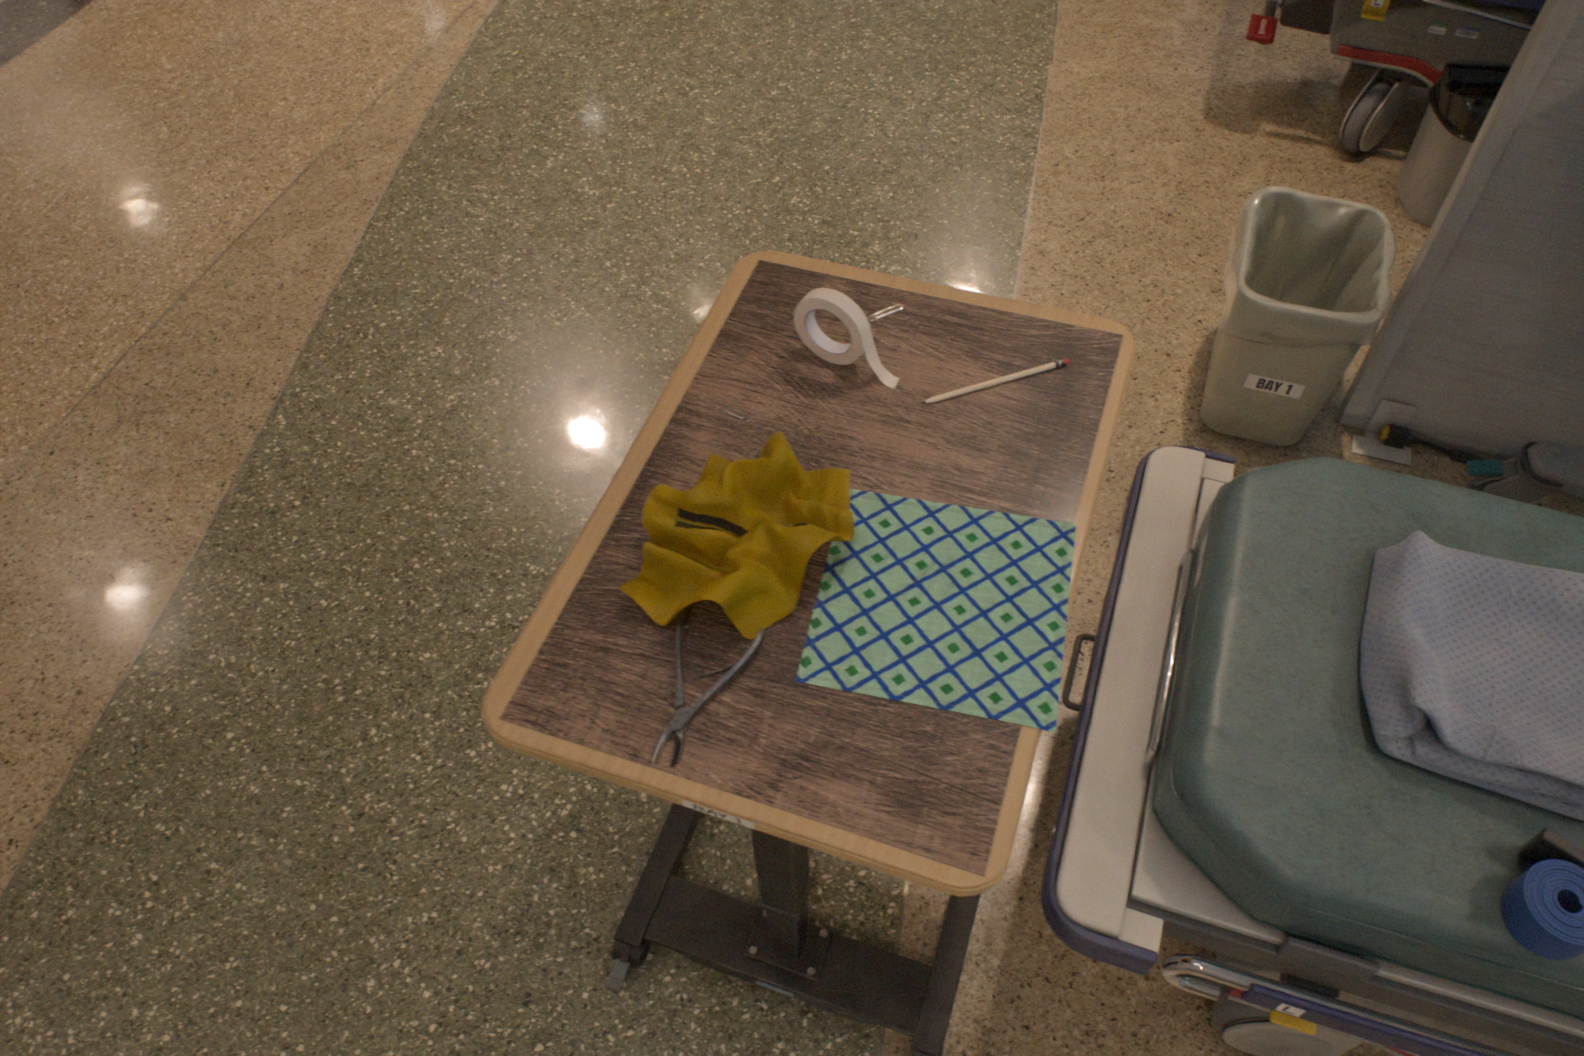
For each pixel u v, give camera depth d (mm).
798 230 2869
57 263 2871
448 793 1963
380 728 2043
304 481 2402
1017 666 1083
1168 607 1526
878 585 1144
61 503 2384
